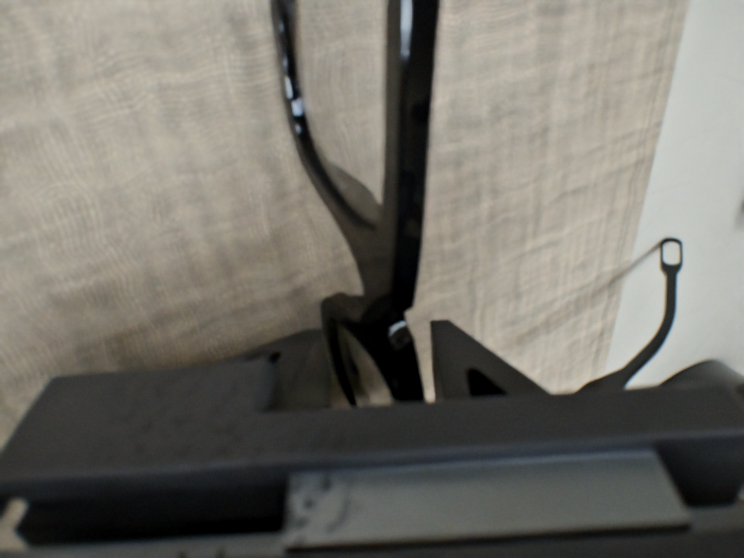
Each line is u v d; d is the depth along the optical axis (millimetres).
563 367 205
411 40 51
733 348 314
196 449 58
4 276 84
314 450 57
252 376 67
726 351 309
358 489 55
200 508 63
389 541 50
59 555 57
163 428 61
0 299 86
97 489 58
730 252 241
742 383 279
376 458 56
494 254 148
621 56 137
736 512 55
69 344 95
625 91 144
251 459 56
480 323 161
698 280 236
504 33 113
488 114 122
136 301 98
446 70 110
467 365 101
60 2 72
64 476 57
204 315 107
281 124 97
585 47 128
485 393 101
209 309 107
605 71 136
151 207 91
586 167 151
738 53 166
